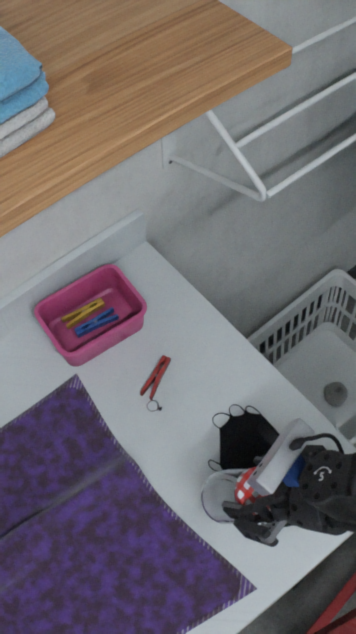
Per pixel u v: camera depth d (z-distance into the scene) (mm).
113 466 1030
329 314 2220
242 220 1489
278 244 1699
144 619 936
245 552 985
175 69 615
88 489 1001
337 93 1373
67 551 985
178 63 619
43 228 1071
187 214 1326
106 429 1082
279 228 1639
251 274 1716
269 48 629
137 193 1172
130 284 1145
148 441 1075
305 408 1095
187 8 665
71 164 559
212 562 976
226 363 1138
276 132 1327
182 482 1041
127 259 1243
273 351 2051
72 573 971
